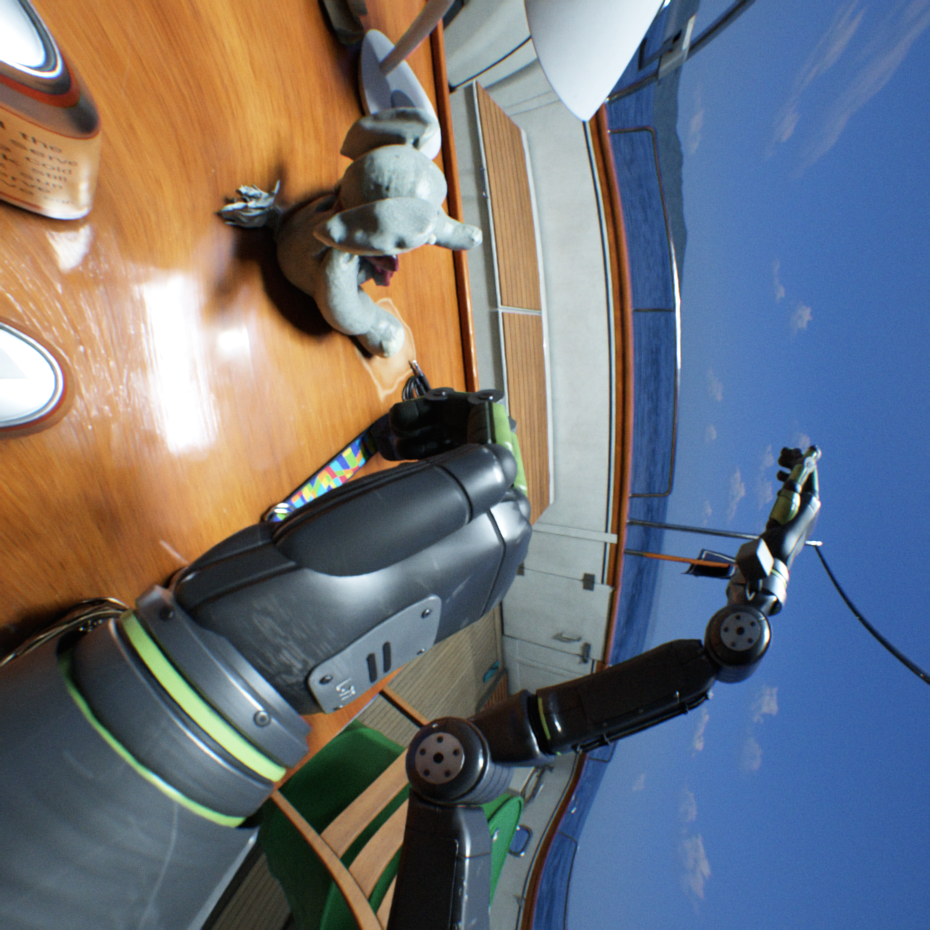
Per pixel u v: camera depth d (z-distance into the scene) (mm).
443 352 624
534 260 1702
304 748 70
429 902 208
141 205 215
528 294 1664
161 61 223
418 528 89
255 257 317
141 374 242
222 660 61
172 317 257
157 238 227
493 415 123
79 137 139
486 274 1444
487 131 1203
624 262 1597
